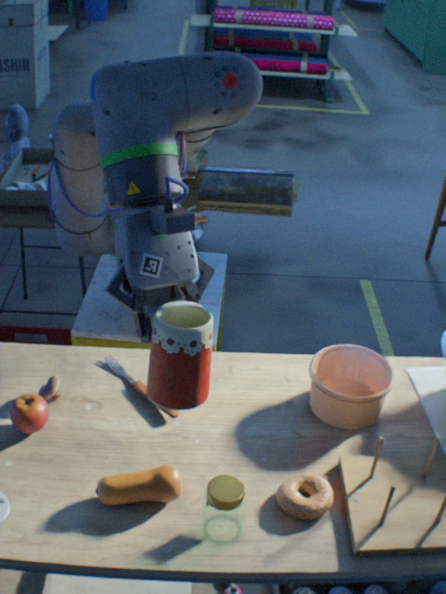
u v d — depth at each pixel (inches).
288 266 128.92
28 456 44.91
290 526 41.33
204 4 303.64
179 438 47.31
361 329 113.50
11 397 49.62
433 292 124.08
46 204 90.50
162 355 35.10
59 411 48.78
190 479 44.24
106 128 35.48
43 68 199.32
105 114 35.47
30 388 50.59
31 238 133.09
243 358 54.98
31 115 192.28
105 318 68.20
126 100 35.01
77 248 65.57
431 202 156.38
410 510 41.65
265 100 211.35
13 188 91.45
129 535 40.14
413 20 265.18
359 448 47.18
